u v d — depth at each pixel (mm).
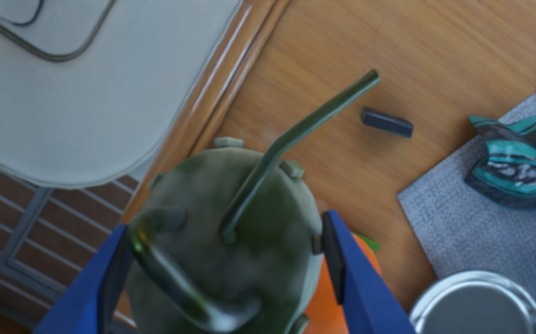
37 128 691
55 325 100
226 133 500
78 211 1309
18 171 692
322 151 520
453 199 549
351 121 526
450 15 547
